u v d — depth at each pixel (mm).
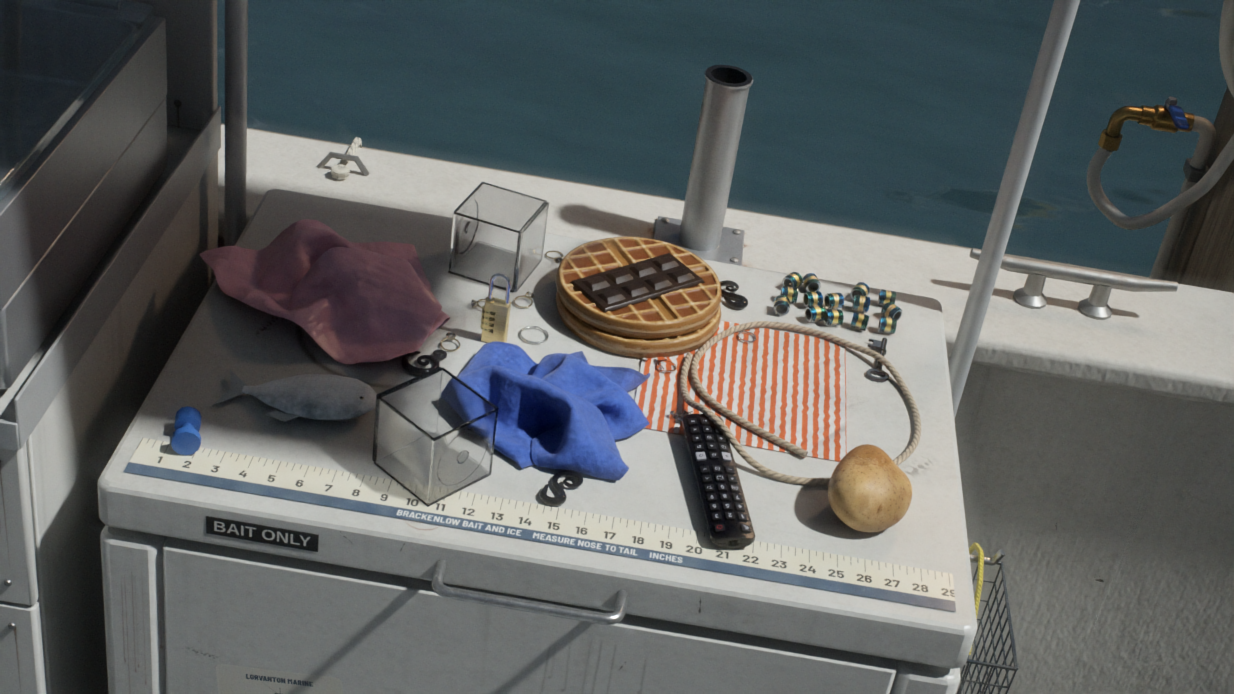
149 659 1570
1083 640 2230
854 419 1688
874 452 1541
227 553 1497
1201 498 2087
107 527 1504
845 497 1512
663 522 1517
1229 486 2073
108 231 1622
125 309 1666
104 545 1499
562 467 1546
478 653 1523
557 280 1770
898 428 1686
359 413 1562
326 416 1555
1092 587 2180
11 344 1420
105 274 1578
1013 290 2063
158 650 1565
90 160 1539
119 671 1582
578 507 1518
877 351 1798
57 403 1514
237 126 1840
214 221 1945
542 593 1476
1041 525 2134
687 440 1592
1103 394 2018
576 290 1755
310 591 1503
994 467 2093
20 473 1462
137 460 1490
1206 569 2146
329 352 1651
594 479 1554
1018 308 2029
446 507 1492
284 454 1525
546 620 1493
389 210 1907
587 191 2128
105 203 1600
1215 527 2109
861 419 1690
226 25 1778
